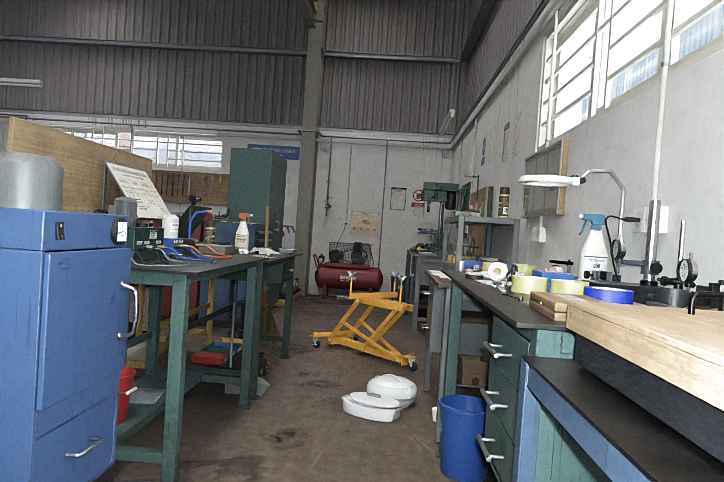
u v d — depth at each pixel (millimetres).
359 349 4624
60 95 8916
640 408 727
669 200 1747
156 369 3143
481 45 7200
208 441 2593
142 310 4402
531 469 1019
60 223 1145
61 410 1205
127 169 2796
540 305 1249
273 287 6670
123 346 1443
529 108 3691
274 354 4430
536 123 3478
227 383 3110
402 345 5136
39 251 1100
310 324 5916
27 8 8903
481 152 5605
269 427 2826
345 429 2871
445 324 2750
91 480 1356
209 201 8619
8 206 1208
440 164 8448
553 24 3250
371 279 8157
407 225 8497
